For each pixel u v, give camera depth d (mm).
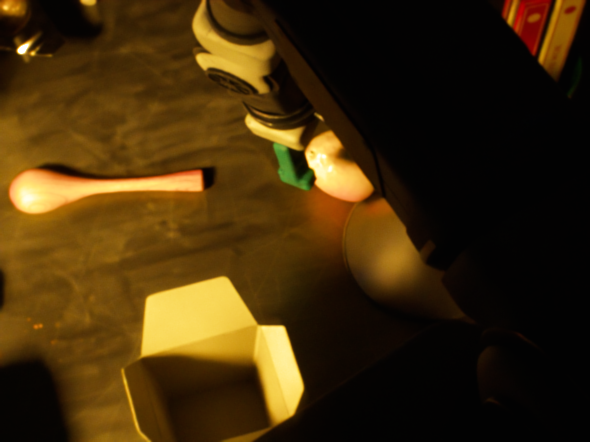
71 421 1073
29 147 1189
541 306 436
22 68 1228
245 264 1139
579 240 444
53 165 1181
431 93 474
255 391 1086
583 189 448
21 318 1114
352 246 1134
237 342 1026
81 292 1126
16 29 1247
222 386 1086
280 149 1000
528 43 1023
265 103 912
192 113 1206
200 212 1161
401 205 499
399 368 584
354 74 482
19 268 1135
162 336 994
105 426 1072
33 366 1095
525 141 453
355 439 570
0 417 1074
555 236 442
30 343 1104
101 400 1082
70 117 1204
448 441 568
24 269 1135
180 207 1163
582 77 1228
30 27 1208
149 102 1211
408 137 468
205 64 865
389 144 472
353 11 492
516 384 440
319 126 1200
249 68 839
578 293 438
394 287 1105
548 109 463
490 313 456
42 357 1098
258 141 1193
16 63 1231
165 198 1167
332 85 490
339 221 1158
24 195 1147
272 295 1126
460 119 468
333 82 489
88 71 1226
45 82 1221
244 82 858
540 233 443
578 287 438
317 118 980
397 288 1104
